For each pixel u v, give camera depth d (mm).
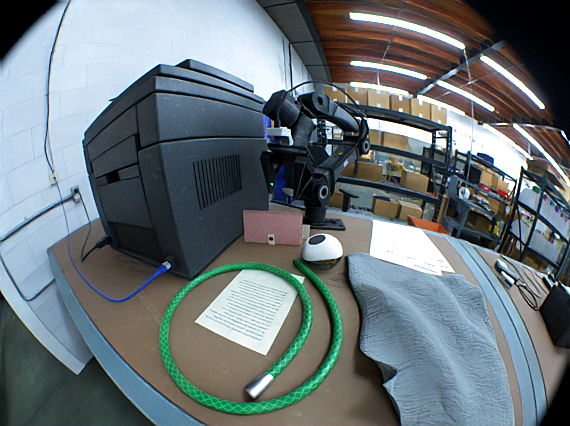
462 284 248
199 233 344
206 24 908
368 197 4170
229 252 447
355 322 257
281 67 2832
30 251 486
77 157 660
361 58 3087
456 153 2210
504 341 116
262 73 2273
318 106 346
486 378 87
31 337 802
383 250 425
